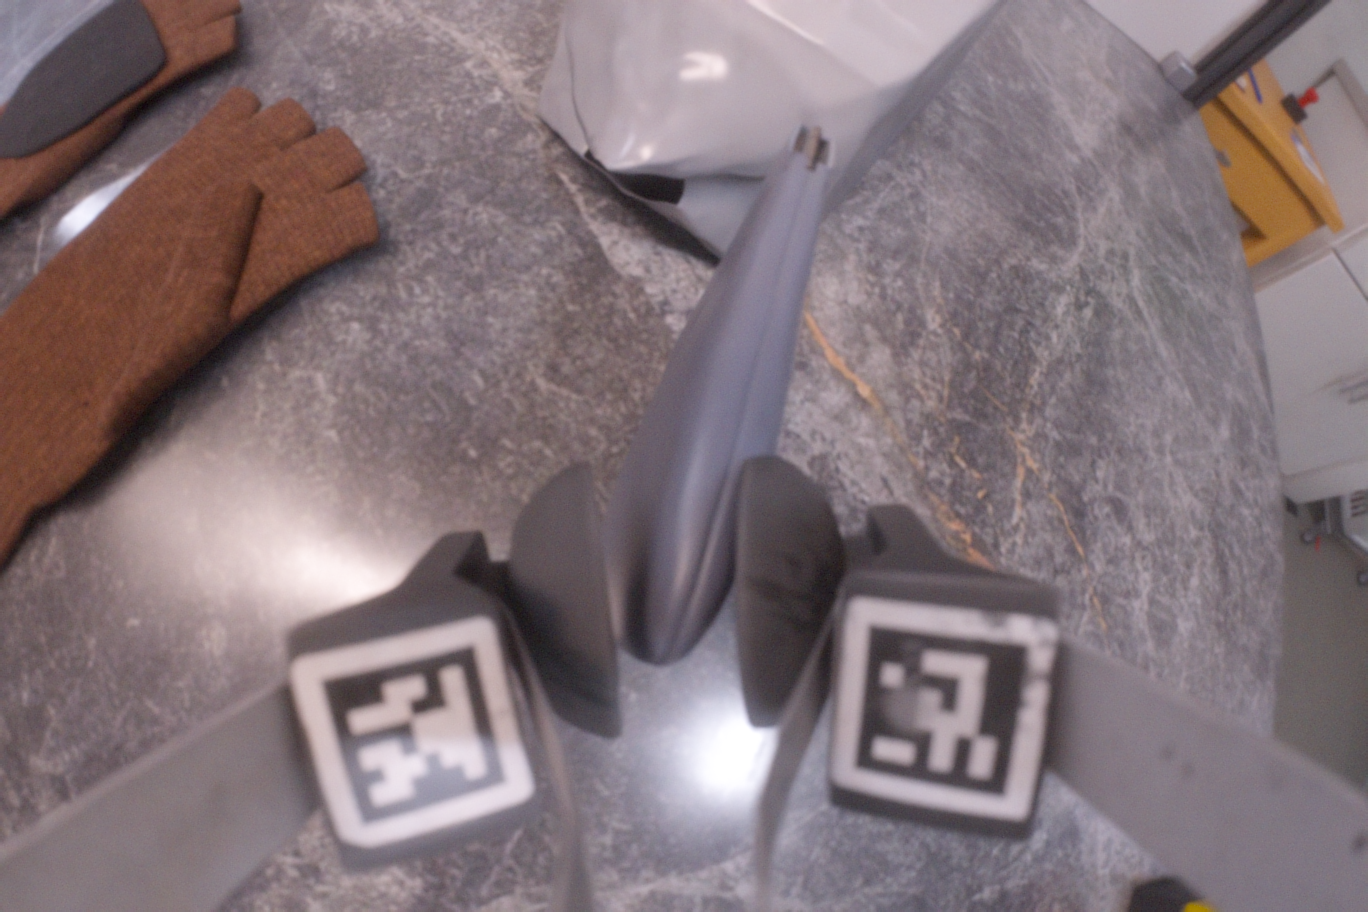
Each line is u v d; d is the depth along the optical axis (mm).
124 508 136
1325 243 643
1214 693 226
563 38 177
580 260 198
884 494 203
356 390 166
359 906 125
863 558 73
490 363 180
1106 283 277
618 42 148
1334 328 752
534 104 212
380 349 172
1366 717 1454
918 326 228
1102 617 216
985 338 237
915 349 225
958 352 231
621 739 159
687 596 70
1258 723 232
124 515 135
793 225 89
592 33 155
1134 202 315
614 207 207
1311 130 664
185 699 128
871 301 225
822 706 52
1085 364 253
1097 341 260
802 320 214
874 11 133
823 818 166
